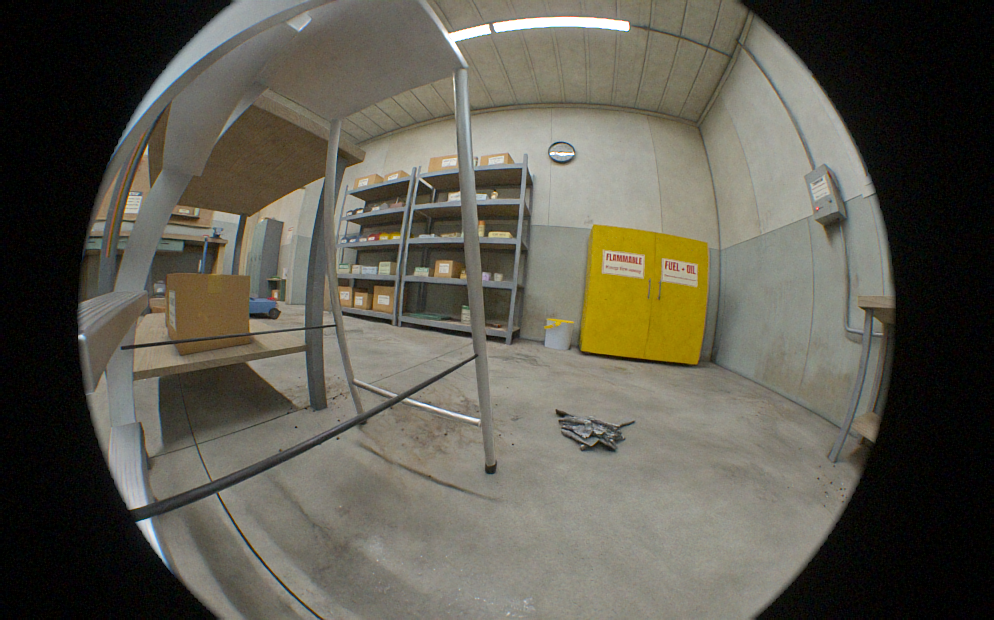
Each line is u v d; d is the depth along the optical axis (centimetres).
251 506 20.0
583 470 50.0
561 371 140.2
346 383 87.3
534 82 186.6
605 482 44.5
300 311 269.6
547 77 175.6
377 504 33.8
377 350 144.4
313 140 44.4
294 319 207.4
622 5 51.3
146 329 24.8
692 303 155.8
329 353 121.6
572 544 27.8
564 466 52.1
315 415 58.9
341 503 31.2
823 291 43.0
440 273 235.8
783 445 33.2
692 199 181.4
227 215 189.0
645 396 100.5
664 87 132.8
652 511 32.0
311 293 58.7
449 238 222.1
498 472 49.4
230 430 35.8
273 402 57.5
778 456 29.9
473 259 33.4
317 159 55.1
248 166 46.2
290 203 396.7
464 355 159.1
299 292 342.5
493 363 146.6
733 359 144.2
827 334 38.9
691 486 35.9
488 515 35.7
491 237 209.1
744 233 129.3
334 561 18.3
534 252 242.2
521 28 109.5
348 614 9.8
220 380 55.4
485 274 224.0
